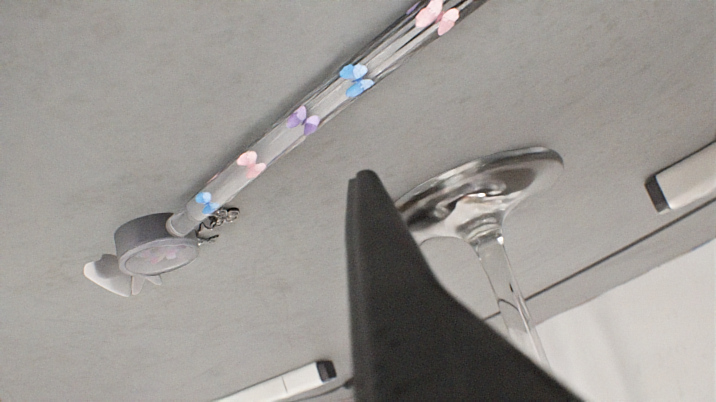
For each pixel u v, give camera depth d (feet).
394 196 0.490
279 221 0.459
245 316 0.707
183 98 0.274
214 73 0.264
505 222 0.688
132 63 0.237
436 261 0.757
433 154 0.434
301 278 0.629
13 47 0.201
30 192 0.298
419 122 0.379
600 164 0.597
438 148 0.427
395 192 0.482
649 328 2.146
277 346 0.965
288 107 0.313
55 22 0.199
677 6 0.333
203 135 0.310
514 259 0.924
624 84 0.422
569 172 0.587
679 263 2.102
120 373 0.798
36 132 0.254
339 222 0.505
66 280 0.427
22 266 0.378
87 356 0.656
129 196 0.343
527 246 0.864
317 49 0.274
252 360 1.021
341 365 1.518
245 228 0.450
